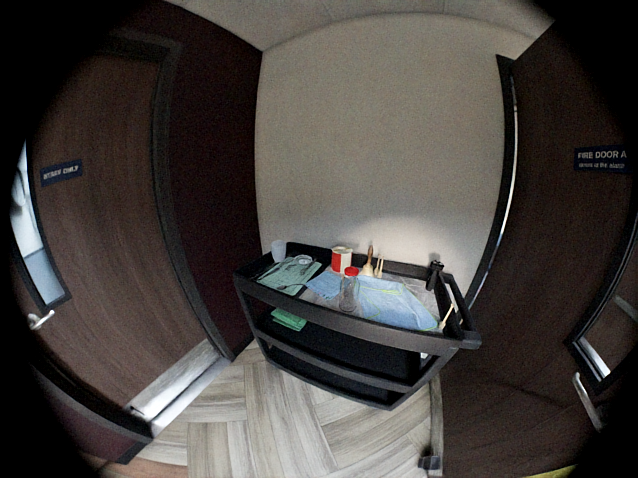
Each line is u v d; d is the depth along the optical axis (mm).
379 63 442
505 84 228
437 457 308
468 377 495
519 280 376
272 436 540
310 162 801
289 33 420
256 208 1072
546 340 182
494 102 313
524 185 348
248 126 784
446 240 675
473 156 479
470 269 663
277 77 631
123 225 361
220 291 888
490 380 350
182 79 296
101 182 214
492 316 496
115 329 304
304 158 804
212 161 661
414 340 377
